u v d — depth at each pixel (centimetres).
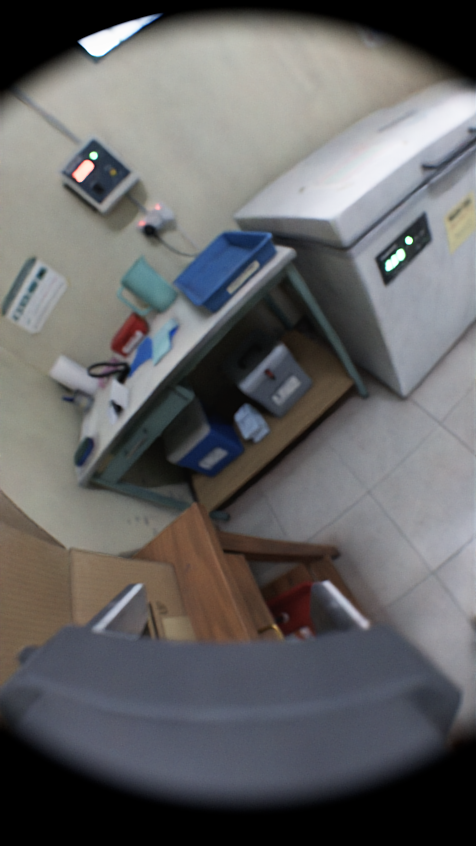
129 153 72.2
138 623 9.7
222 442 118.3
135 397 79.1
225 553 47.4
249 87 67.2
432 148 42.2
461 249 66.9
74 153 58.4
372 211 50.0
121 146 69.2
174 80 57.7
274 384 109.8
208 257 92.6
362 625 7.0
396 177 45.8
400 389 100.8
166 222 93.6
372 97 78.6
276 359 102.8
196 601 36.9
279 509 121.7
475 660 47.6
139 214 89.4
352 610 8.2
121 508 95.6
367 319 77.6
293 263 89.2
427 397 100.9
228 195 97.4
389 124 60.3
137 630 9.4
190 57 52.4
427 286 71.1
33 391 97.3
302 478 122.0
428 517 81.6
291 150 91.2
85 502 83.4
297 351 136.5
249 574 47.3
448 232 60.8
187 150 79.3
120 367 103.1
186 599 38.1
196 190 91.5
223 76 61.4
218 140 80.2
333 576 79.4
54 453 86.6
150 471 129.0
